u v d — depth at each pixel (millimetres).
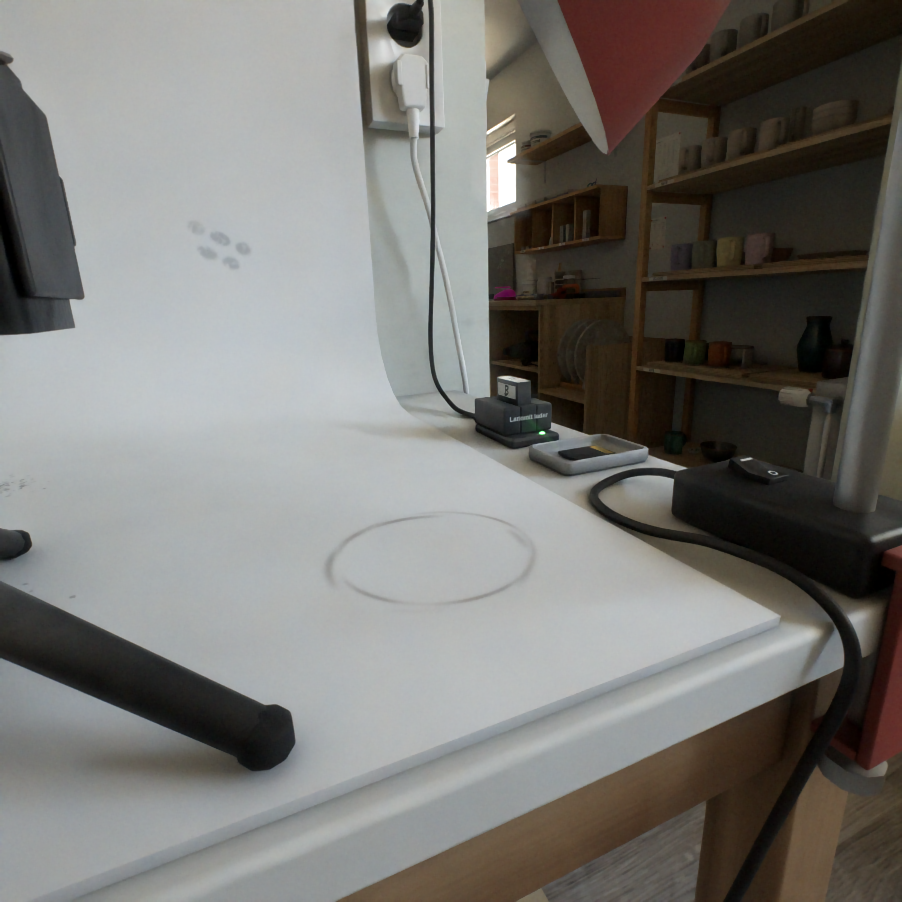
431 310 552
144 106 462
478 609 189
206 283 513
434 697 148
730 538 237
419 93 541
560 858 194
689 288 2387
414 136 553
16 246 117
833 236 1893
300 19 493
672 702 153
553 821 188
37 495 325
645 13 157
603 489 313
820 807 252
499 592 199
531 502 286
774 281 2114
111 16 440
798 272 1725
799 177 1972
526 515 269
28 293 120
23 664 122
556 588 201
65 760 131
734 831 276
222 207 503
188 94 473
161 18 453
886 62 1682
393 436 437
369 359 579
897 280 183
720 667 162
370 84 539
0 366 459
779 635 175
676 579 204
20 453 416
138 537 259
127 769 128
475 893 180
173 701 122
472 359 684
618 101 178
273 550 240
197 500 307
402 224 608
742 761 229
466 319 668
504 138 3942
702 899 305
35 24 422
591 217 2971
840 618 177
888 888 789
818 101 1878
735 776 230
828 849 267
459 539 245
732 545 212
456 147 612
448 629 178
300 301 551
